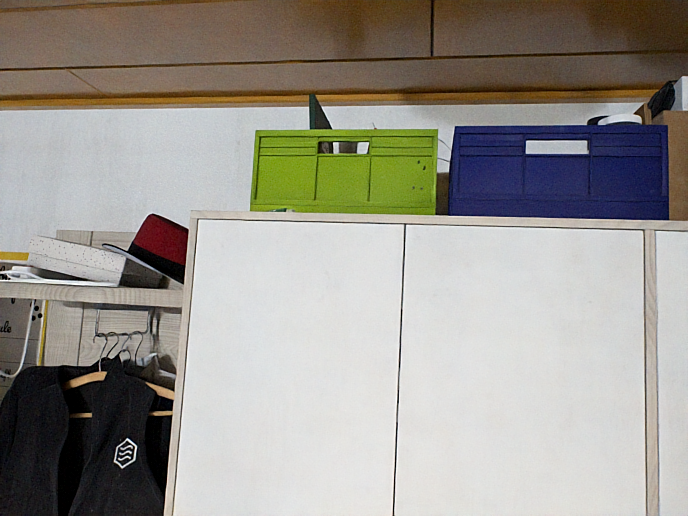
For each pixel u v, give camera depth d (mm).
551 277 878
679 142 1091
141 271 1421
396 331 909
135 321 1551
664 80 1327
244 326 955
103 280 1348
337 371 918
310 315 937
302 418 918
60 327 1584
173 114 1638
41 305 1632
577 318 864
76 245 1370
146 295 1268
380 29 1158
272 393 932
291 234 961
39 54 1367
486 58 1262
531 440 853
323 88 1485
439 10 1074
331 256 944
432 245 917
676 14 1044
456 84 1413
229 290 968
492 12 1071
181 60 1358
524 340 873
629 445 829
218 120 1610
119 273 1343
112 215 1631
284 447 917
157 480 1252
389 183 1146
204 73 1428
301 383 926
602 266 867
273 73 1406
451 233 914
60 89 1593
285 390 929
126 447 1216
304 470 907
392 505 877
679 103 1140
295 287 948
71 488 1293
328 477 899
